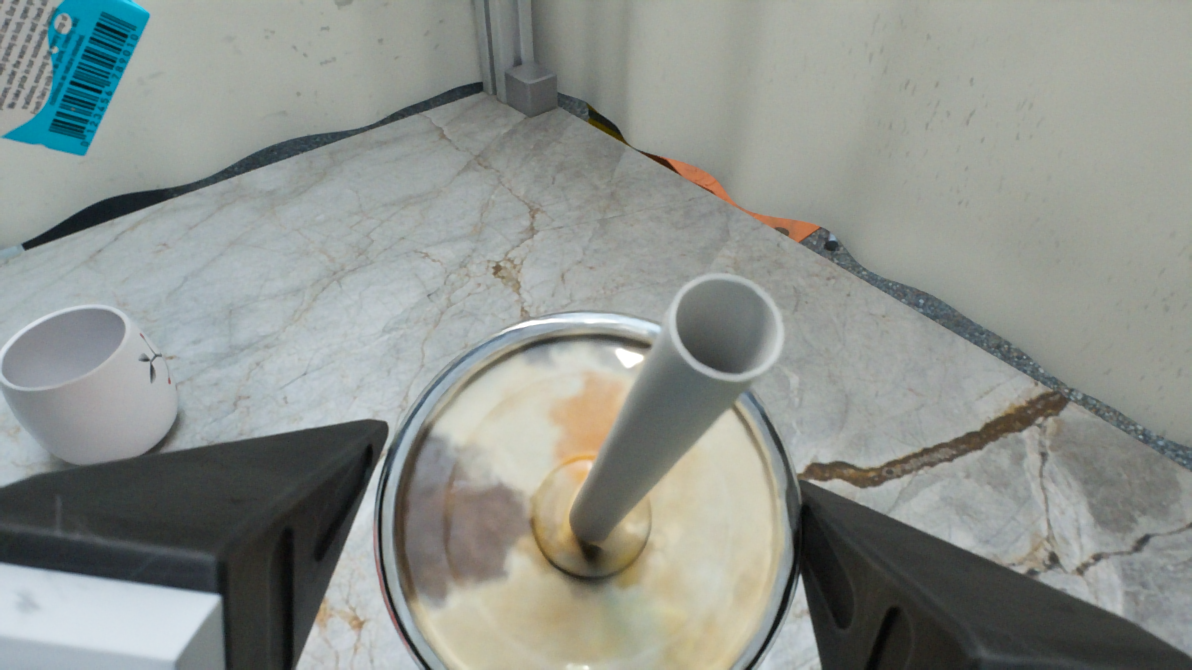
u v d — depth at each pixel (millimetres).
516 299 496
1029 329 454
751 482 115
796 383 441
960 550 98
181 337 465
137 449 376
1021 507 377
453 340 466
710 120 589
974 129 424
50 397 334
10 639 56
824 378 444
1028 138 405
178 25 535
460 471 113
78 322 381
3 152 504
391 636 325
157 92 546
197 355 453
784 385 440
